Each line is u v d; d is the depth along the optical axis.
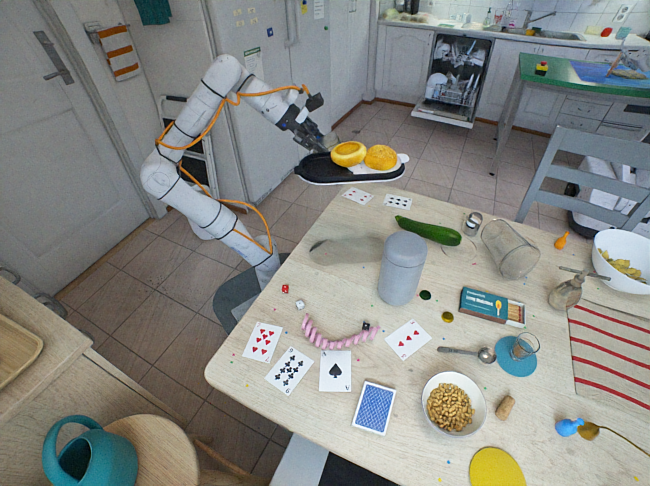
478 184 2.357
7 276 1.330
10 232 1.364
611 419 0.518
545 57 2.261
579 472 0.464
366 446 0.508
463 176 2.435
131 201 1.929
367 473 0.698
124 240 1.948
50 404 0.560
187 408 1.219
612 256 0.782
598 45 2.305
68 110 1.430
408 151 2.717
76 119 1.478
